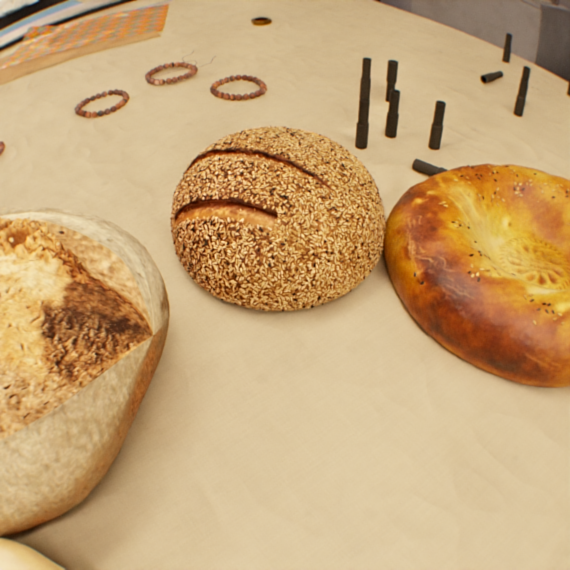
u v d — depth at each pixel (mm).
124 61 671
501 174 370
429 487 253
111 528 237
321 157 337
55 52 746
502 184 366
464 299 293
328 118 523
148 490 253
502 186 366
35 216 252
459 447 268
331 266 317
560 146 502
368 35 729
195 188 334
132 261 257
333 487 255
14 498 186
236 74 612
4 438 181
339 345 318
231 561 228
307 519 243
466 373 302
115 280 247
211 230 315
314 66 629
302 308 330
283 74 610
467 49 708
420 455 266
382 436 275
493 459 262
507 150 486
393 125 482
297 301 324
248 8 846
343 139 491
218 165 336
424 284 310
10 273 218
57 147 501
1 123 562
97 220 266
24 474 186
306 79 598
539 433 271
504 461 260
